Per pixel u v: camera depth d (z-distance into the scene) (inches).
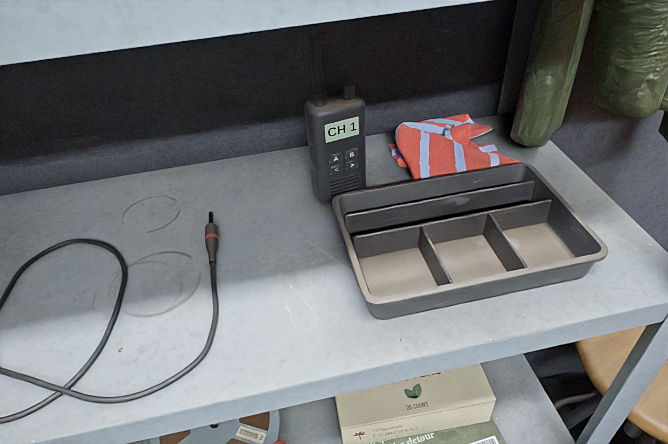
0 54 7.33
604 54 21.29
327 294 17.48
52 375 15.60
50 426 14.31
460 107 26.25
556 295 16.88
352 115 18.88
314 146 19.39
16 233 21.01
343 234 17.78
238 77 22.62
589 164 31.08
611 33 20.60
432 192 20.29
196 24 7.64
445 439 27.23
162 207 21.80
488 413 27.21
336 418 28.74
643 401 26.51
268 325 16.60
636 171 32.43
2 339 16.79
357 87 24.22
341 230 17.97
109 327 16.70
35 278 18.91
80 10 7.18
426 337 15.89
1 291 18.49
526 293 17.02
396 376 15.80
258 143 25.07
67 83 21.19
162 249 19.74
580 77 26.64
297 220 20.62
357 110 18.83
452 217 20.04
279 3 7.70
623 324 16.76
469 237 19.10
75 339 16.61
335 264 18.57
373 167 23.21
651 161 32.11
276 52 22.24
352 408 26.32
